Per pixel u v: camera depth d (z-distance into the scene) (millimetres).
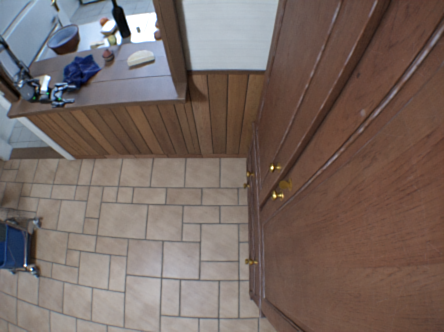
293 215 564
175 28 766
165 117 1387
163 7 681
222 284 1541
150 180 1873
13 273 1513
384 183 218
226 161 1912
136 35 1332
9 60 744
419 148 163
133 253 1644
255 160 1244
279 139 717
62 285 1534
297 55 500
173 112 1340
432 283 128
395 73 186
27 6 1170
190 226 1717
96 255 1638
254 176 1337
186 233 1697
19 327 1348
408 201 177
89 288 1533
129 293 1524
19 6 1087
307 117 461
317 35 374
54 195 1843
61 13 1583
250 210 1509
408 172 179
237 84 1114
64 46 1272
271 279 774
